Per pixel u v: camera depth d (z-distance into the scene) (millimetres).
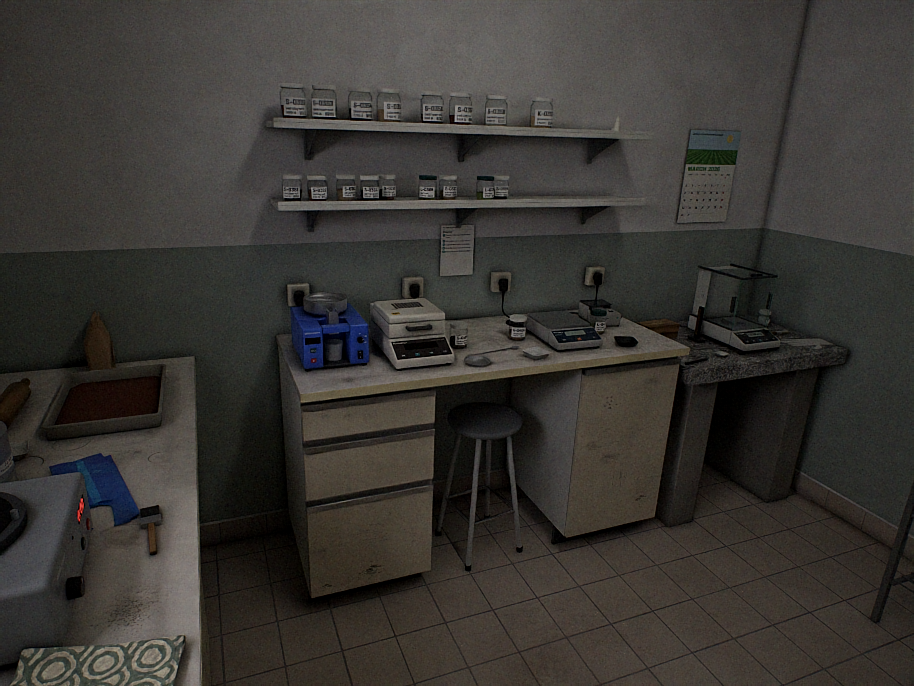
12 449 1599
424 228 2504
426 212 2486
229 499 2563
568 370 2412
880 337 2684
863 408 2784
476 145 2475
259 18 2058
